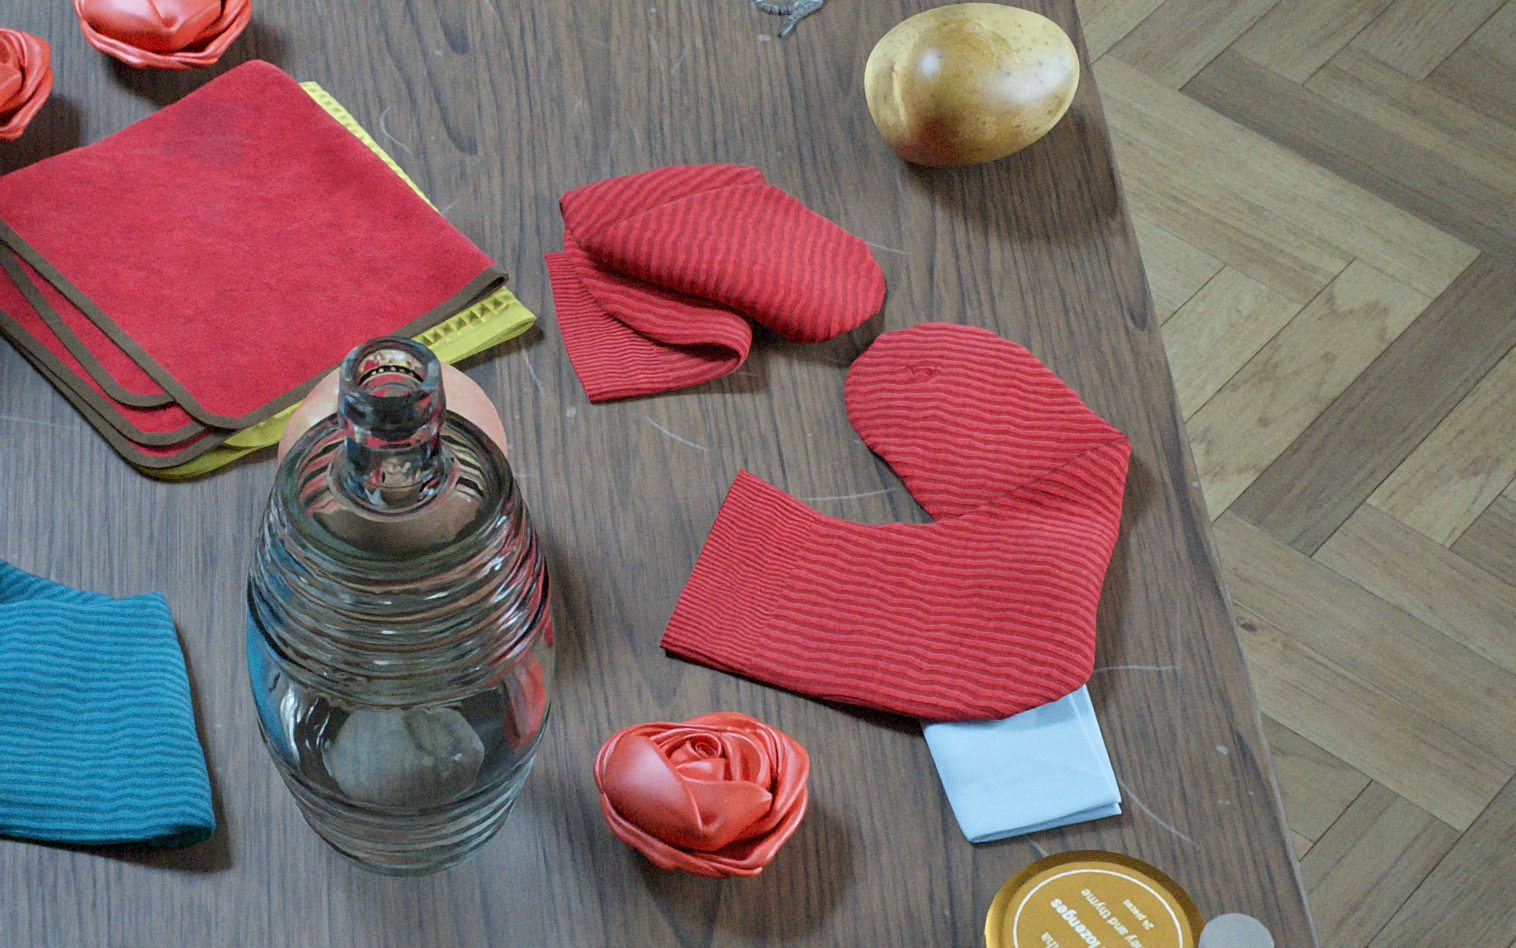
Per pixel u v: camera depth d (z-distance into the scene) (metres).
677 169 1.440
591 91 1.504
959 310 1.425
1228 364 2.694
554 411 1.379
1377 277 2.764
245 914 1.214
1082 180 1.479
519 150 1.478
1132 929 1.199
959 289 1.433
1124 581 1.332
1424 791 2.427
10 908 1.212
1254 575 2.553
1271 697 2.477
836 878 1.235
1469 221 2.811
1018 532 1.331
